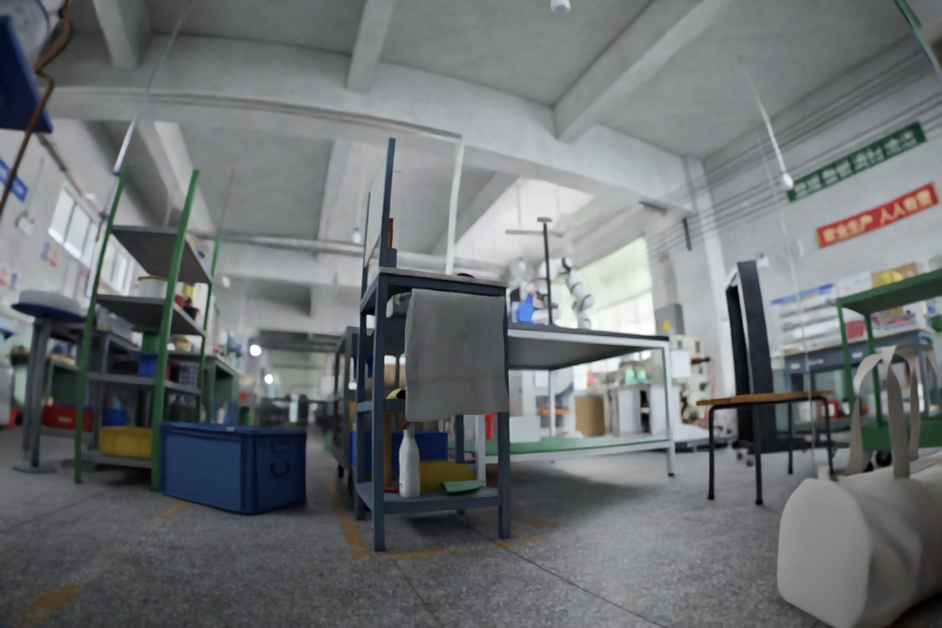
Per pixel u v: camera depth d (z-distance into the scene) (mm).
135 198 6139
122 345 2158
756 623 538
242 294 10656
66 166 3598
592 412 5177
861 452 617
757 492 1367
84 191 4210
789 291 4643
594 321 8574
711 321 5425
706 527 1180
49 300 1502
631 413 4483
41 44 337
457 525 1445
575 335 2247
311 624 630
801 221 4470
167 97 3020
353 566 968
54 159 3445
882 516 438
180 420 2581
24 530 705
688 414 4586
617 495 1894
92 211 4668
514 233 5333
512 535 1300
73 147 3805
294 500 1658
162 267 2196
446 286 1357
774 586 661
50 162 3376
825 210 4142
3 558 519
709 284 5489
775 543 909
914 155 3000
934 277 1124
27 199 3077
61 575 559
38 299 1462
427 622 678
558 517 1529
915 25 712
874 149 3448
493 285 1413
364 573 924
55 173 3535
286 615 651
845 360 1498
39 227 3410
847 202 3855
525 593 815
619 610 691
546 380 4218
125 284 6358
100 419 1842
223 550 962
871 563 414
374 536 1115
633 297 7440
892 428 515
